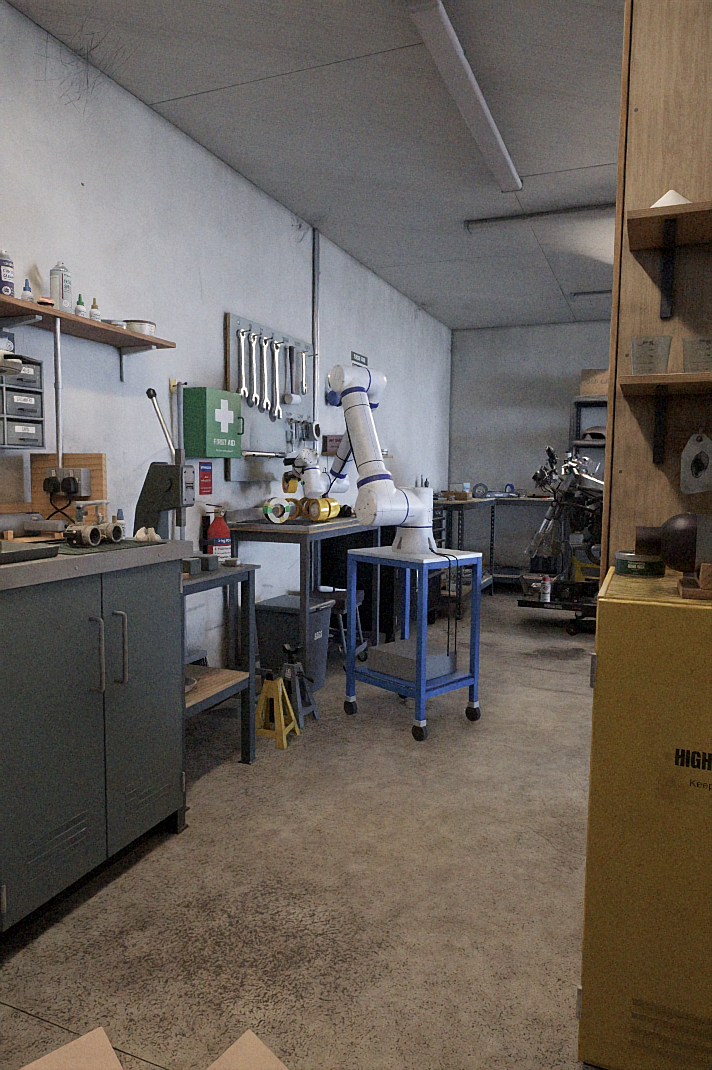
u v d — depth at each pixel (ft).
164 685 6.716
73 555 5.673
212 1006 4.837
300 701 10.237
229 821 7.395
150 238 9.406
